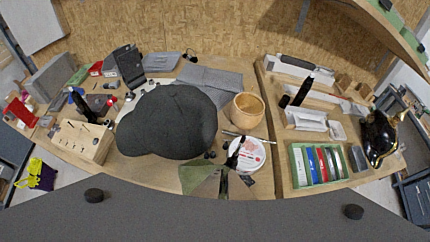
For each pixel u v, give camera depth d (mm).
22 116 228
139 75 410
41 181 588
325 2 288
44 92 337
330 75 486
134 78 401
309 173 262
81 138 250
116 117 353
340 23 339
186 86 272
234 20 455
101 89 432
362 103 469
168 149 246
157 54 567
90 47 520
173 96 241
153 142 240
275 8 385
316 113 366
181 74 447
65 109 359
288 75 502
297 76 508
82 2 306
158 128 227
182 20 465
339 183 252
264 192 256
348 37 372
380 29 151
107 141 282
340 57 467
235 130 350
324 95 428
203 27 490
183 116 232
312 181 256
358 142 336
